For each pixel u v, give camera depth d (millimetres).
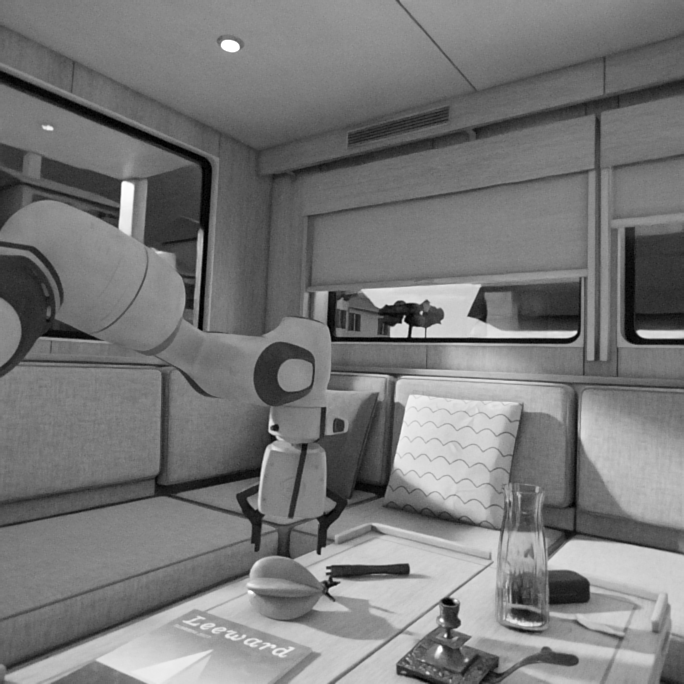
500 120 1933
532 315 4011
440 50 1744
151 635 741
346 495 1888
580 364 1799
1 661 952
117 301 528
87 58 1872
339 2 1529
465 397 1875
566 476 1658
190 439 1969
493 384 1833
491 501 1591
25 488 1502
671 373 1646
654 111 1676
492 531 1570
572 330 3938
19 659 981
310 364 771
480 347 2004
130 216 3617
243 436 2184
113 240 526
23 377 1520
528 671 701
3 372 431
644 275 3636
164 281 568
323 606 865
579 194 1833
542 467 1696
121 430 1752
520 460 1736
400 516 1692
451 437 1723
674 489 1488
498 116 1923
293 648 723
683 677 987
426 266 2147
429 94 2019
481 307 4254
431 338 2223
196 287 2379
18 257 441
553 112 1921
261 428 2270
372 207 2322
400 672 681
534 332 4080
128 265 531
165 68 1916
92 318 528
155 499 1785
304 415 799
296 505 813
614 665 724
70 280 494
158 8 1589
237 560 1404
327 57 1804
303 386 760
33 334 441
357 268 2341
